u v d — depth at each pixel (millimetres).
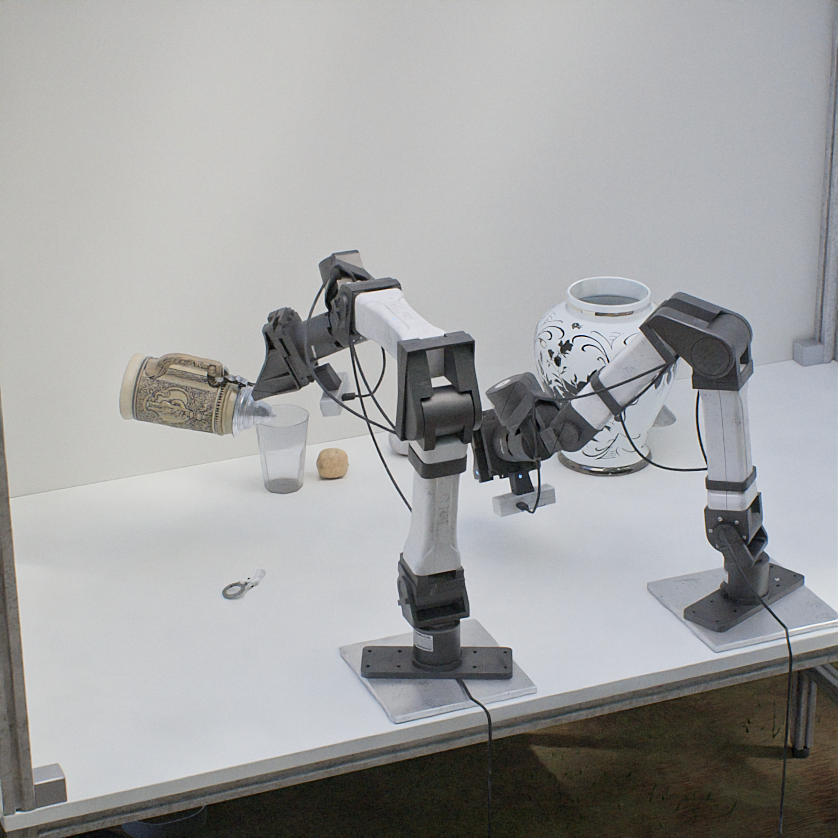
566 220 3939
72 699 3199
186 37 3573
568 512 3687
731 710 4685
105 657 3299
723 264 4089
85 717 3158
